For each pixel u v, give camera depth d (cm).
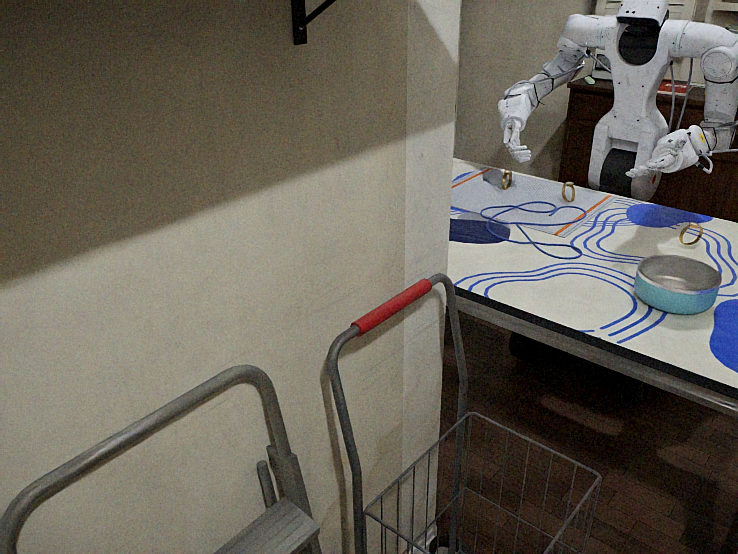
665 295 134.5
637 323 134.1
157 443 88.4
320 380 113.2
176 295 83.1
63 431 76.3
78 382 75.9
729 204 290.3
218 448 98.2
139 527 90.6
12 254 65.4
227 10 75.9
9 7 58.3
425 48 107.1
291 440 112.0
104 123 68.6
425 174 118.6
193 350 88.2
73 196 68.5
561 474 203.6
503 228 177.8
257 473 107.5
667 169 168.0
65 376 74.3
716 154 285.3
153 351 83.0
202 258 84.5
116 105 69.0
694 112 284.7
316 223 99.7
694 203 300.2
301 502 105.4
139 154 72.9
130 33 67.7
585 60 347.2
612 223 179.8
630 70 194.4
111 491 84.7
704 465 205.9
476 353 262.7
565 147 331.1
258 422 103.7
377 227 112.2
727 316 136.0
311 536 102.4
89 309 74.0
